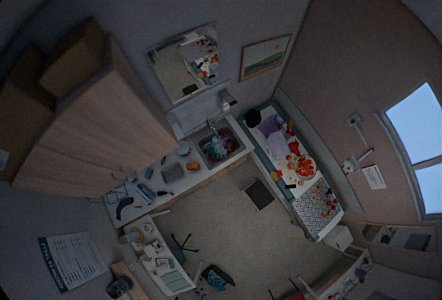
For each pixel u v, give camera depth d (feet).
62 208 2.501
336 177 5.149
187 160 5.135
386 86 1.995
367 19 1.511
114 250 3.534
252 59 3.622
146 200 4.482
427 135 1.379
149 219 4.890
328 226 4.830
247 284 5.932
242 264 6.358
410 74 1.294
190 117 4.509
